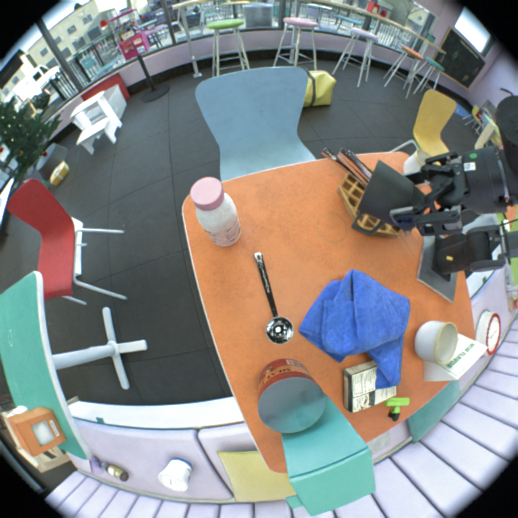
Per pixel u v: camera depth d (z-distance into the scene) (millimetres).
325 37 1424
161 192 1240
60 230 706
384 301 296
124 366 966
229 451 491
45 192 496
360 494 99
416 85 1880
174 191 1239
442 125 763
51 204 573
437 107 647
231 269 356
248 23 1524
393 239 369
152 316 1049
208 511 325
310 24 849
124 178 1285
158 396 928
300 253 362
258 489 360
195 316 1054
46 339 321
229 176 739
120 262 1126
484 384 395
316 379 308
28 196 457
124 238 1164
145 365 976
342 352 274
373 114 1478
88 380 915
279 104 611
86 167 1353
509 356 366
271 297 326
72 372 915
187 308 1064
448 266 304
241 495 361
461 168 134
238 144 733
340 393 299
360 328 269
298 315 336
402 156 429
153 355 993
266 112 636
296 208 383
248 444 501
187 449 486
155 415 709
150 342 1012
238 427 539
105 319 997
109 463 408
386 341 272
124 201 1233
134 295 1077
